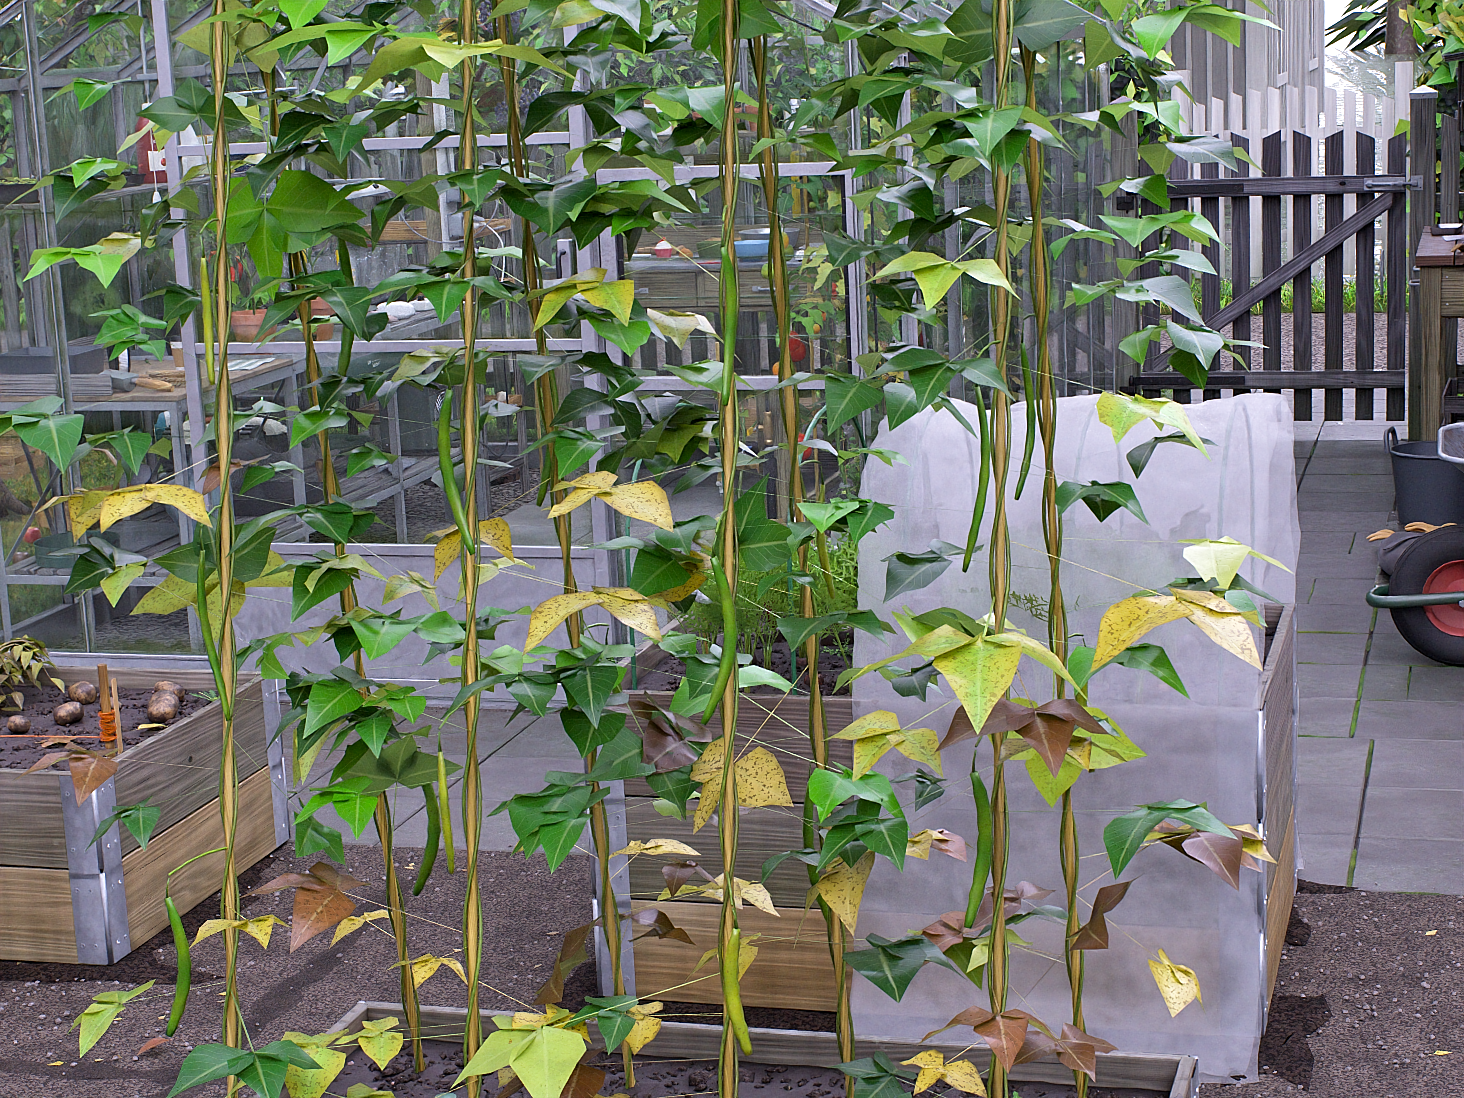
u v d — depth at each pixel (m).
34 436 2.900
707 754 3.223
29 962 5.125
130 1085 4.504
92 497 2.936
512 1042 2.871
